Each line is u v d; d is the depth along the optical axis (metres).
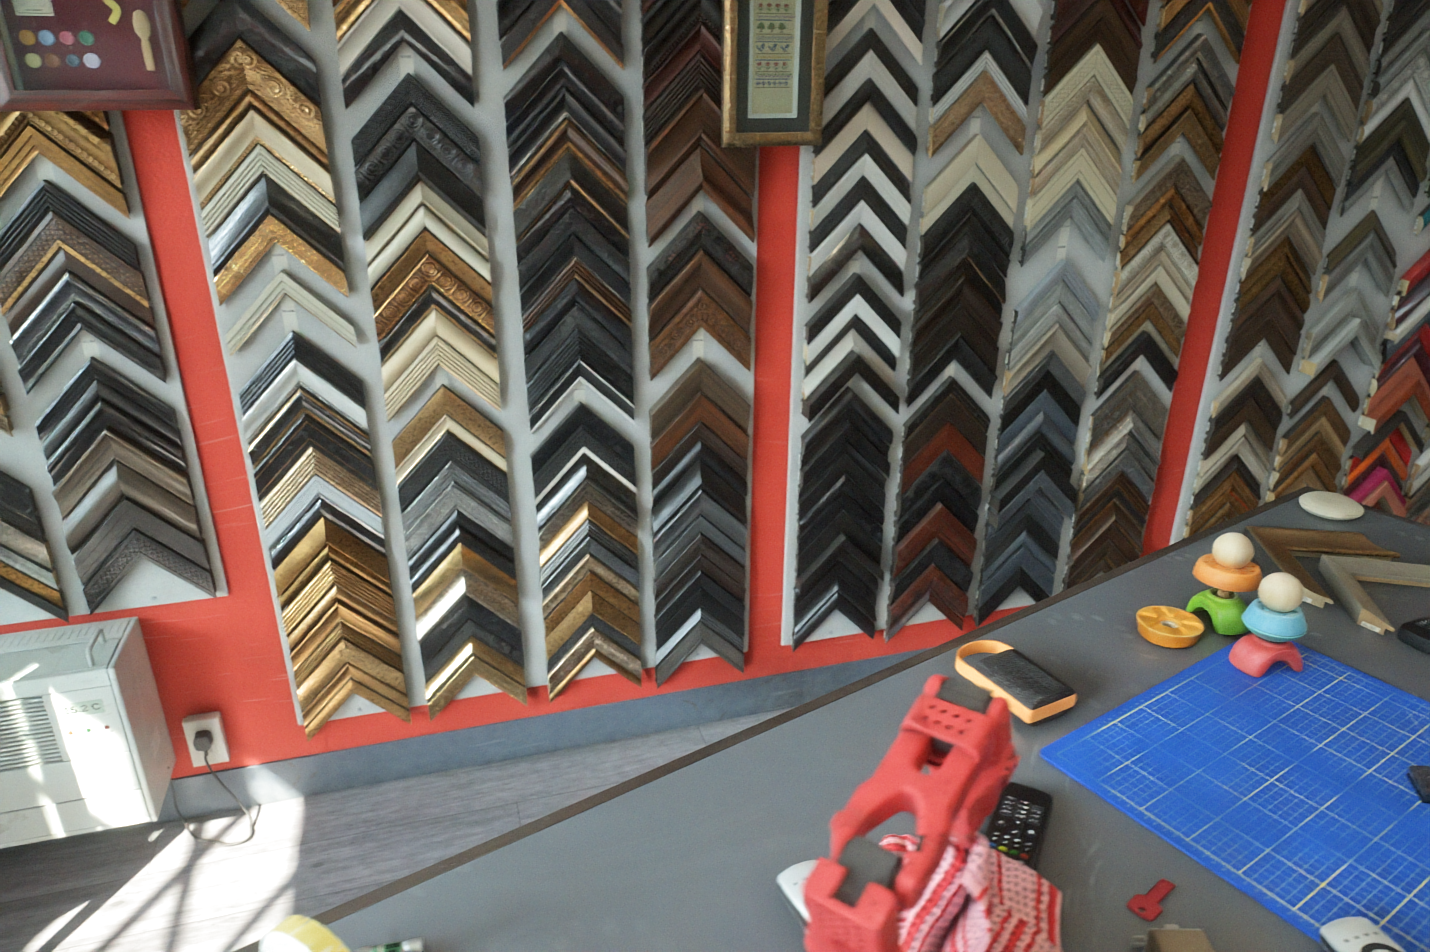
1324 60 2.206
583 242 1.892
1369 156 2.341
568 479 2.077
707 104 1.848
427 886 0.877
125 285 1.691
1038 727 1.089
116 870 2.015
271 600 2.020
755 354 2.120
